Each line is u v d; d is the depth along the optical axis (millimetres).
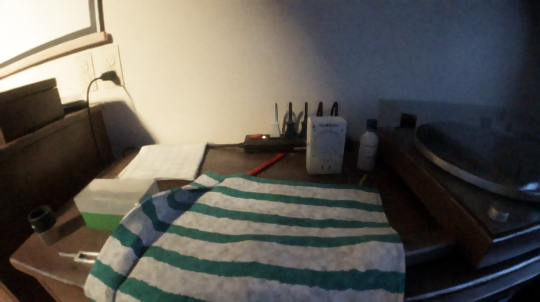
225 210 335
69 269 220
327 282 198
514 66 473
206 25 493
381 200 344
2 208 258
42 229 242
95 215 282
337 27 487
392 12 460
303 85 550
